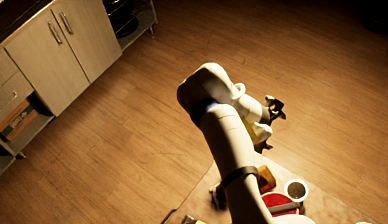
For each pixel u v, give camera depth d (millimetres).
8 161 2020
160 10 2871
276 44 2470
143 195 1915
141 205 1881
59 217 1889
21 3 1761
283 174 1138
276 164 1163
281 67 2336
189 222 1062
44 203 1952
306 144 1968
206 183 1157
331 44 2409
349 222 1005
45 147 2193
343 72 2244
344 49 2366
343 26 2507
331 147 1932
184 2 2896
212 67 582
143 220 1827
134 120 2229
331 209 1040
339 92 2152
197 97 589
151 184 1950
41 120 2179
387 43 2354
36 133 2134
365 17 2434
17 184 2049
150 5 2470
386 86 2129
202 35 2620
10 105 1826
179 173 1969
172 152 2056
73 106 2368
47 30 1805
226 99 606
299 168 1886
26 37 1709
